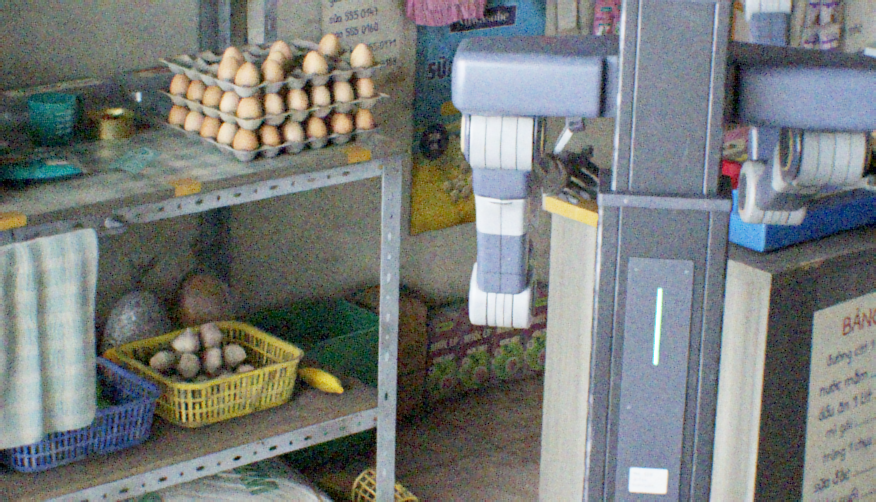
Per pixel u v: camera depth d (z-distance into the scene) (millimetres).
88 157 3726
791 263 3345
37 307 3403
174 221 4310
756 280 3320
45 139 3773
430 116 4663
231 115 3700
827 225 3458
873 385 3541
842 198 3493
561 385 3714
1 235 3404
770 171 3068
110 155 3741
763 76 2725
